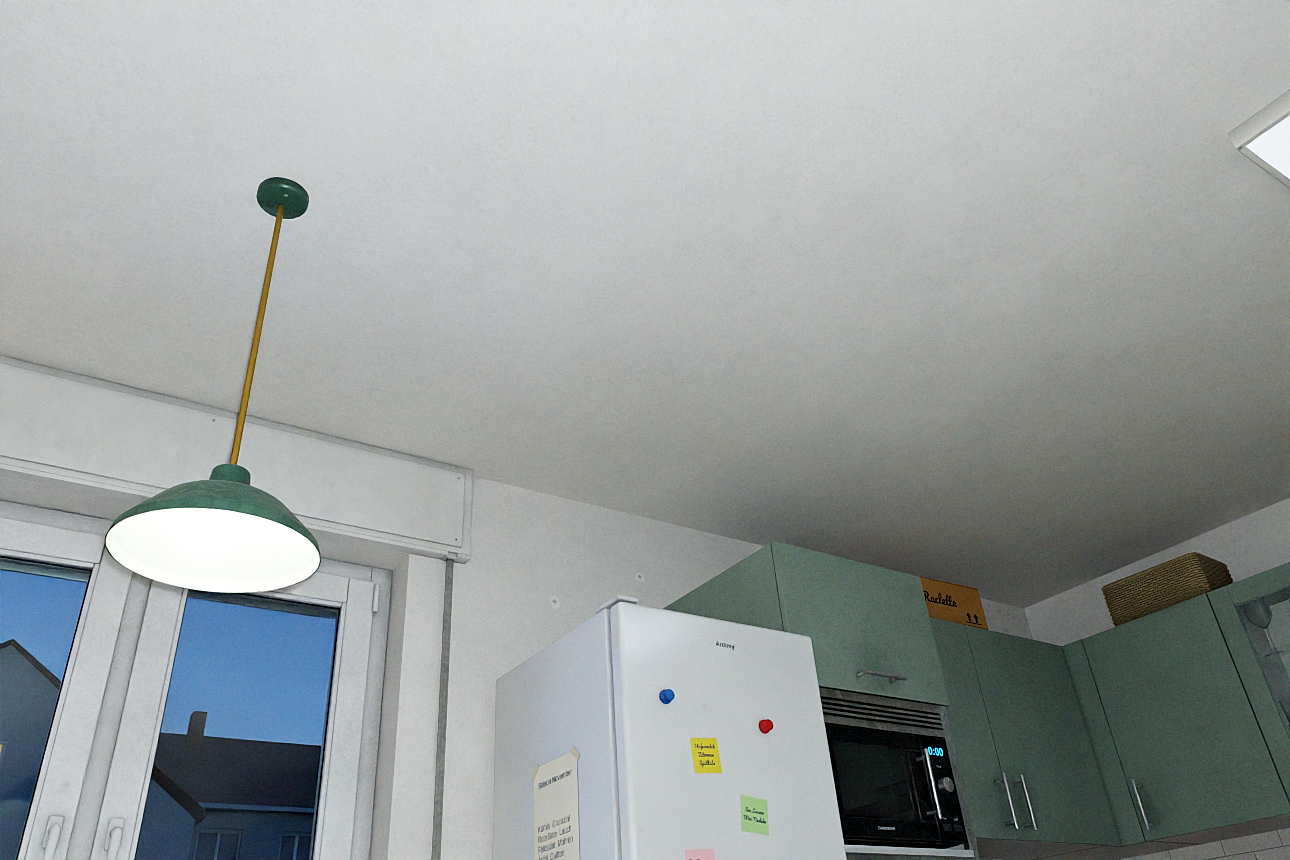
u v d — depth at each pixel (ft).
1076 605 13.454
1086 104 6.241
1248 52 5.974
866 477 10.382
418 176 6.400
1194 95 6.234
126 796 7.128
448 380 8.383
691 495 10.479
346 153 6.199
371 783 8.202
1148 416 9.662
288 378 8.212
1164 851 11.651
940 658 10.782
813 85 5.978
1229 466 10.700
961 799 8.758
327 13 5.357
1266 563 11.516
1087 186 6.871
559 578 9.810
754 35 5.649
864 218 7.004
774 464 10.012
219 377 8.138
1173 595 11.369
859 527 11.434
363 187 6.451
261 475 8.400
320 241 6.854
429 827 7.903
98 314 7.365
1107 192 6.935
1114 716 11.464
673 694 7.063
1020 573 12.976
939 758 8.832
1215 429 9.973
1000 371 8.808
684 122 6.159
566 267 7.248
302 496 8.519
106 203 6.428
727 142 6.320
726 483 10.297
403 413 8.774
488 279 7.307
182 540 5.356
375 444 9.192
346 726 8.256
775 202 6.811
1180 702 10.867
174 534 5.313
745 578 9.240
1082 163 6.679
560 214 6.778
